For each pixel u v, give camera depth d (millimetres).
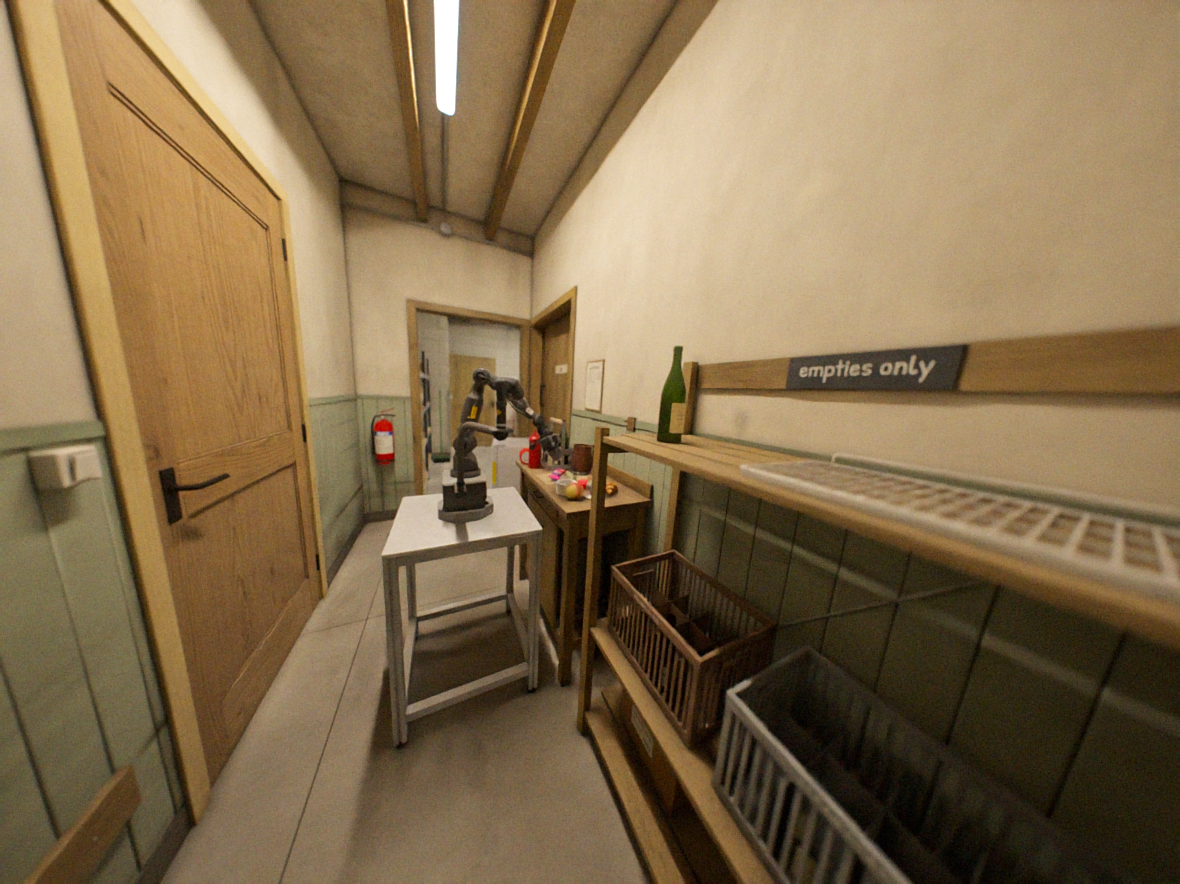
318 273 1843
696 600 1031
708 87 1026
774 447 840
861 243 662
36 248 559
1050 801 468
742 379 919
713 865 764
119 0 702
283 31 1325
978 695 528
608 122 1630
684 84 1125
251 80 1223
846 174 684
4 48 524
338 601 1758
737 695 593
